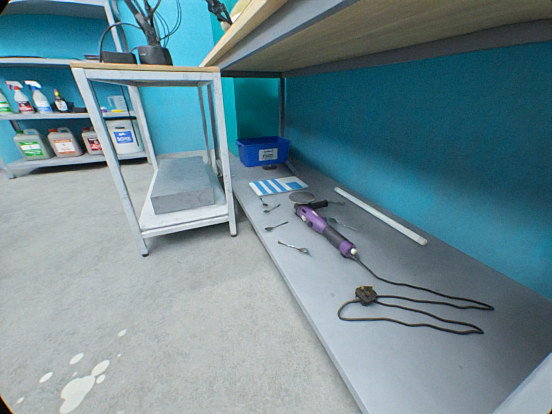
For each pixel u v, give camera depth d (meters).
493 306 0.622
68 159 2.170
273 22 0.499
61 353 0.662
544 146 0.630
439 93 0.849
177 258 1.038
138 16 0.831
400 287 0.681
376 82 1.103
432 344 0.527
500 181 0.730
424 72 0.886
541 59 0.606
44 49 2.064
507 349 0.519
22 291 0.870
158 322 0.747
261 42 0.582
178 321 0.751
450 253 0.823
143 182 1.926
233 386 0.584
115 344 0.683
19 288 0.883
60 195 1.686
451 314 0.598
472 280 0.706
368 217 1.062
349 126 1.340
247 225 1.297
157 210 1.105
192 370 0.618
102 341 0.692
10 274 0.952
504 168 0.715
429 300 0.638
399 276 0.721
